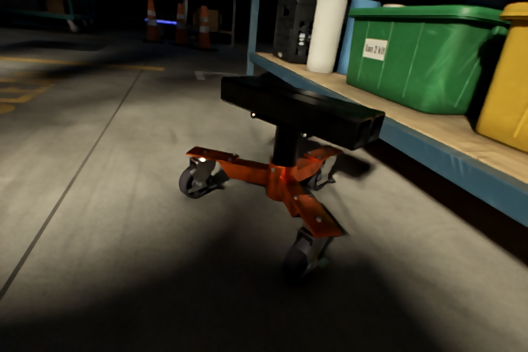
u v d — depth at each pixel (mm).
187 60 2405
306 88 941
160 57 2390
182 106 1165
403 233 552
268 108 461
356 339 348
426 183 764
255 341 333
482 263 499
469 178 417
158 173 657
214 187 628
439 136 526
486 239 565
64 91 1173
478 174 404
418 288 432
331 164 650
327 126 392
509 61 497
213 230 500
